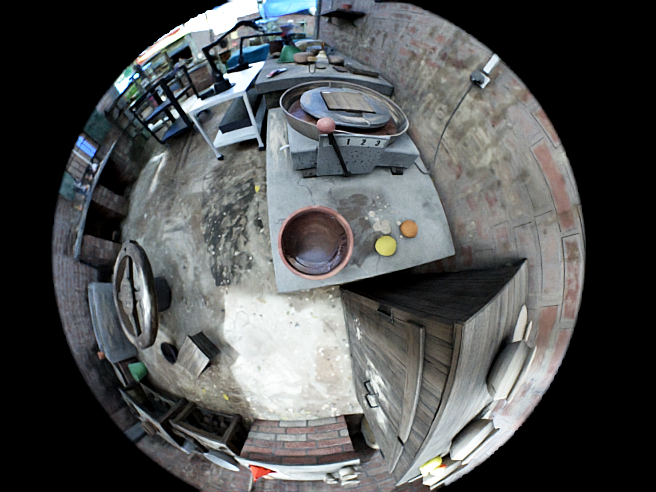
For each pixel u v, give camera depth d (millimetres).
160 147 1172
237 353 894
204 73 1056
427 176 484
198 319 910
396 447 150
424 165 495
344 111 311
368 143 301
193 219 1029
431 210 458
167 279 934
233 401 797
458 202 397
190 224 1022
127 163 738
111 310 514
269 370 890
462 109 190
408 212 449
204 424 548
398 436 180
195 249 994
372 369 456
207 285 960
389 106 365
